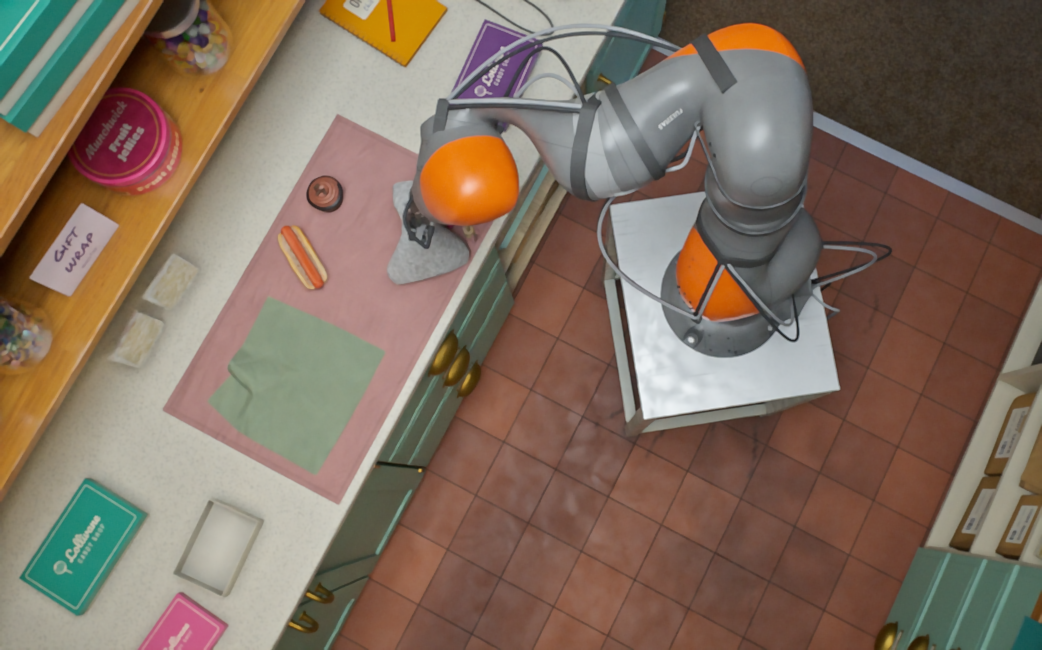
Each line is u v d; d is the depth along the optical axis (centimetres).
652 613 264.2
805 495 269.8
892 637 240.4
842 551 267.0
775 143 122.3
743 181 125.3
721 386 199.9
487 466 271.5
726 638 263.0
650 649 262.6
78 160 145.5
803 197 144.2
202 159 152.4
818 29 294.8
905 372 275.9
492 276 217.3
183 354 186.9
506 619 264.1
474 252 190.2
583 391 275.2
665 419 260.5
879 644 241.1
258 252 190.4
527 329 278.4
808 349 201.2
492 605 264.7
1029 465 228.5
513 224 242.1
